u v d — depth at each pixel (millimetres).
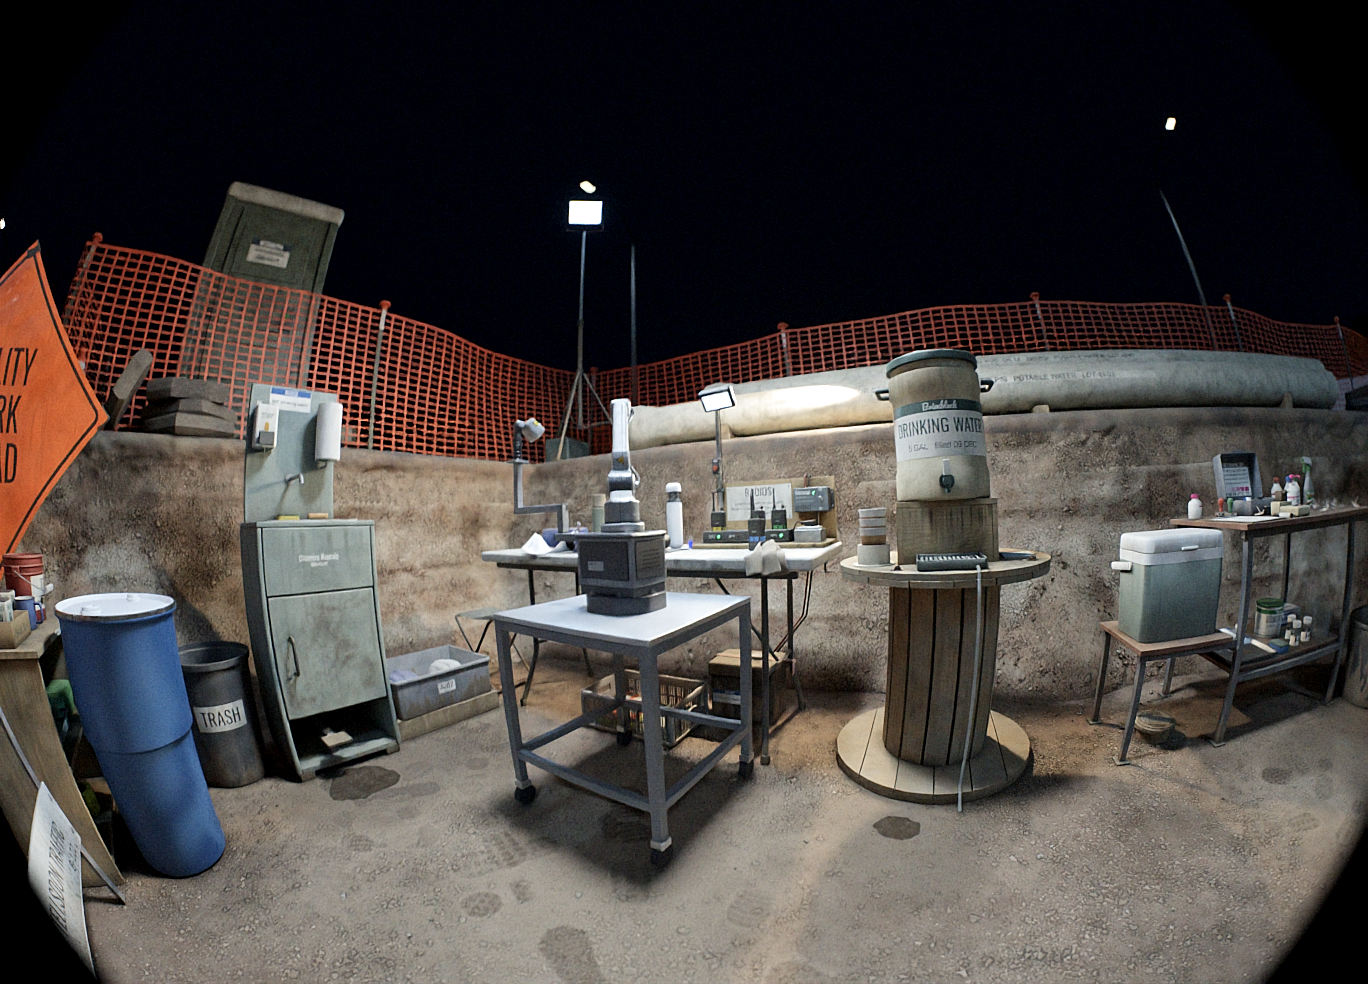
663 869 909
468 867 846
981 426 1239
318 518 1518
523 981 512
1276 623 663
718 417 2114
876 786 1157
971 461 1208
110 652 392
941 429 1229
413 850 864
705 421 3215
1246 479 945
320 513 1566
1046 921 461
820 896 761
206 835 497
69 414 519
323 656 1202
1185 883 302
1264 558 1061
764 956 600
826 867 862
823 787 1241
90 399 605
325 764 1119
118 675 399
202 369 1908
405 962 479
